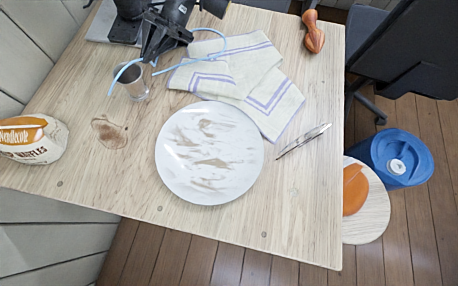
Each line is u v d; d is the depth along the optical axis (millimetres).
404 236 1097
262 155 427
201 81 489
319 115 490
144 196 406
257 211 405
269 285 990
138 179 418
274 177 431
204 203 387
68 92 484
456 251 1082
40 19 459
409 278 1028
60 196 400
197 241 1045
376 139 923
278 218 402
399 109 1387
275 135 464
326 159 450
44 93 480
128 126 459
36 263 604
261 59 524
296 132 471
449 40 639
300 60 549
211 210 402
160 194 409
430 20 610
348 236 666
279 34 580
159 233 1051
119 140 445
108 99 481
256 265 1018
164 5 428
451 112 1395
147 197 406
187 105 484
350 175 701
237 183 409
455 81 752
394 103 1403
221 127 462
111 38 524
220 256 1025
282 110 489
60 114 462
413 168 892
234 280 991
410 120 1359
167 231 1056
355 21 1015
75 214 715
